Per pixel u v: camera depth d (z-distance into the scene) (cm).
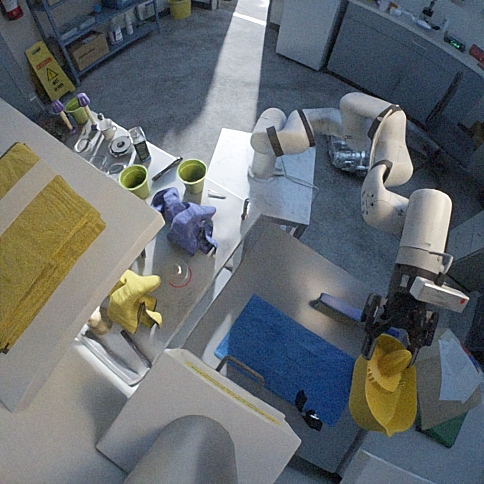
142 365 64.3
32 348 23.2
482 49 167.0
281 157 103.6
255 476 26.8
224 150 112.4
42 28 176.7
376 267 176.7
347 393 69.3
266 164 98.1
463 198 209.9
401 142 54.2
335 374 71.3
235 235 79.9
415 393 35.7
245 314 76.3
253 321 75.7
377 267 176.7
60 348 24.6
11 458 15.4
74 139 90.3
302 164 112.7
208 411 29.7
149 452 19.0
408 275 36.0
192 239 72.9
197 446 19.5
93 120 89.0
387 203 42.6
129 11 245.9
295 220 102.2
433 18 176.0
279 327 75.2
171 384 30.5
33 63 176.5
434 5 165.4
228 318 75.7
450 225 196.4
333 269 83.5
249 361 71.5
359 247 181.4
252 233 179.2
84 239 26.6
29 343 23.4
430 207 35.5
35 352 23.1
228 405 30.1
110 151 86.5
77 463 21.6
